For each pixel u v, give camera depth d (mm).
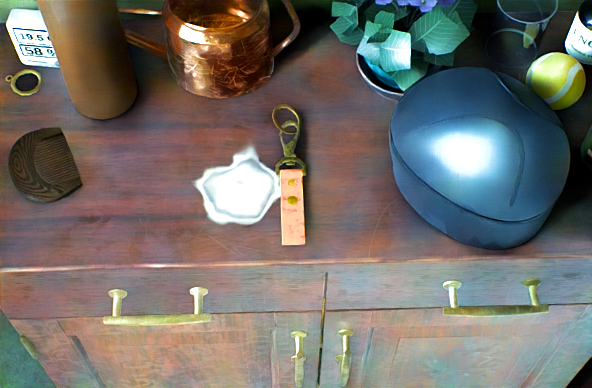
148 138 1082
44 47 1097
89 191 1047
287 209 1025
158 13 1050
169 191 1047
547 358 1351
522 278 1093
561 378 1430
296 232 1010
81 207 1036
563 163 920
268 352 1313
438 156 929
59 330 1194
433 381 1428
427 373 1393
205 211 1034
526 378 1448
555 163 910
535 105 915
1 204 1038
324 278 1077
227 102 1108
